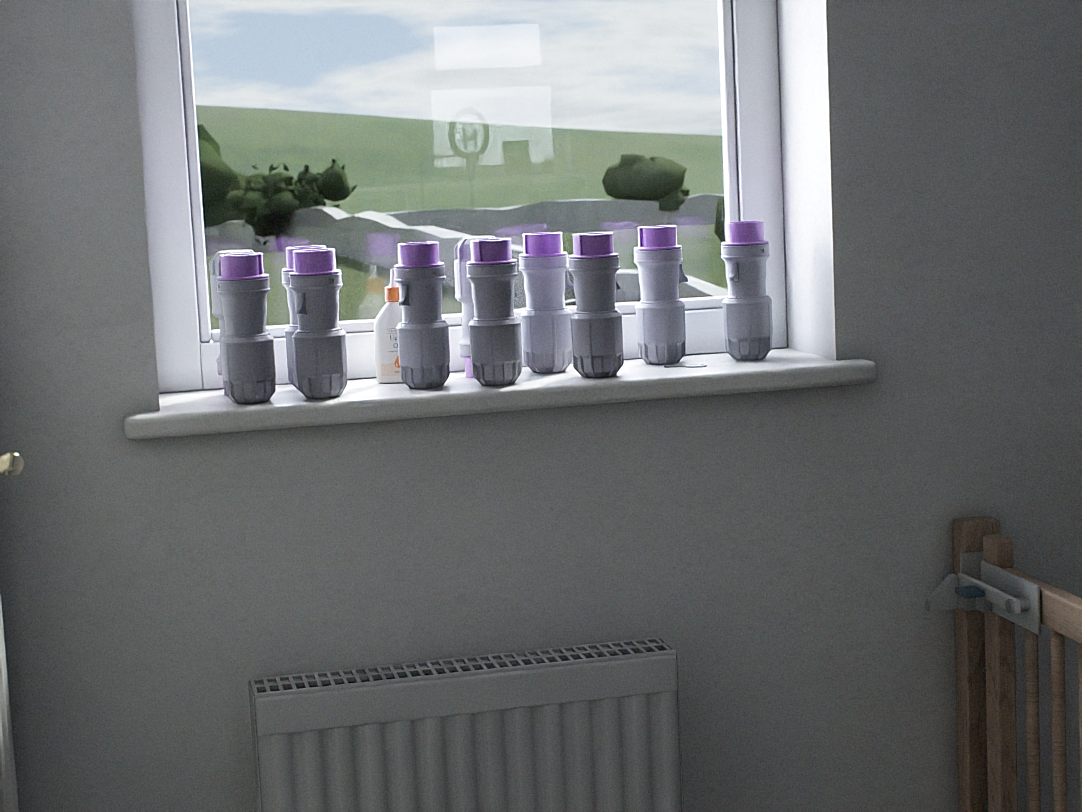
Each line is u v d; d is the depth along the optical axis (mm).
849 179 2315
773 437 2332
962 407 2379
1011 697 2334
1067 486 2421
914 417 2367
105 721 2201
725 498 2328
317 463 2218
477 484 2261
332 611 2242
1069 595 2165
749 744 2370
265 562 2219
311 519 2224
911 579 2391
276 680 2190
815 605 2368
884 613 2388
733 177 2464
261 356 2184
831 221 2318
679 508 2317
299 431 2210
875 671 2395
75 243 2134
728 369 2301
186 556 2199
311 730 2151
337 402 2184
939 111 2329
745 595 2347
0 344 2129
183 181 2313
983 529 2367
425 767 2187
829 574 2367
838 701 2389
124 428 2139
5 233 2117
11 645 2169
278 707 2139
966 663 2383
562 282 2341
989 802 2376
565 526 2289
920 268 2347
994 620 2324
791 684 2373
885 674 2398
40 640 2175
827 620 2374
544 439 2272
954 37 2323
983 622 2381
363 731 2166
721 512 2329
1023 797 2458
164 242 2316
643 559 2314
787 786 2387
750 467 2330
